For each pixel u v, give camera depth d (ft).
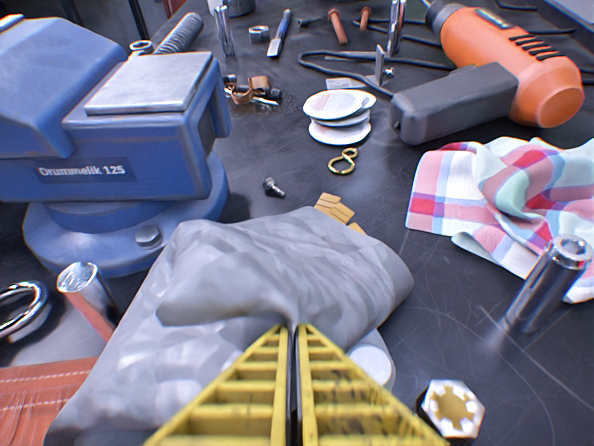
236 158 1.183
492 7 2.055
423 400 0.555
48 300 0.807
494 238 0.816
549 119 1.078
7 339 0.772
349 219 0.938
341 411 0.247
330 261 0.605
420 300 0.764
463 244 0.846
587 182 0.852
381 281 0.647
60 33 0.867
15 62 0.742
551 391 0.618
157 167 0.774
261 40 1.907
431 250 0.855
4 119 0.661
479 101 1.064
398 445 0.210
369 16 2.018
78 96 0.777
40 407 0.655
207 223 0.542
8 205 1.102
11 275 0.900
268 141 1.240
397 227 0.915
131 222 0.879
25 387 0.690
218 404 0.283
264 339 0.387
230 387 0.283
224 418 0.246
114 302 0.656
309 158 1.152
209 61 0.855
